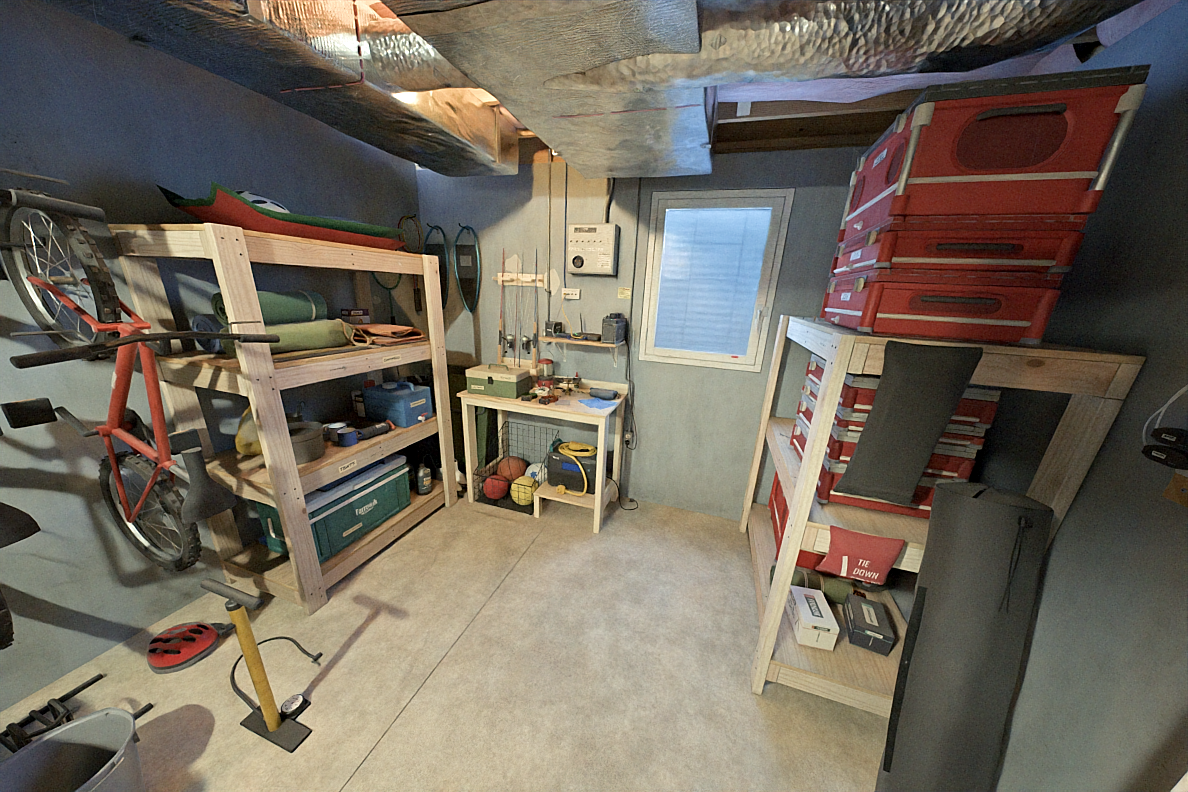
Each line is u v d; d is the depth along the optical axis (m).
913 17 0.830
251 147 1.756
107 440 1.301
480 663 1.566
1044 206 0.887
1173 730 0.747
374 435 2.057
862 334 1.099
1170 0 1.001
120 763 1.011
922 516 1.267
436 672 1.520
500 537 2.356
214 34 1.004
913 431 1.019
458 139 1.654
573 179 2.350
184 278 1.601
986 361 0.972
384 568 2.054
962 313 0.988
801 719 1.418
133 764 1.069
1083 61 1.250
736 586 2.055
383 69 1.229
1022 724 1.059
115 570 1.528
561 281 2.564
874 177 1.184
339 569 1.896
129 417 1.348
